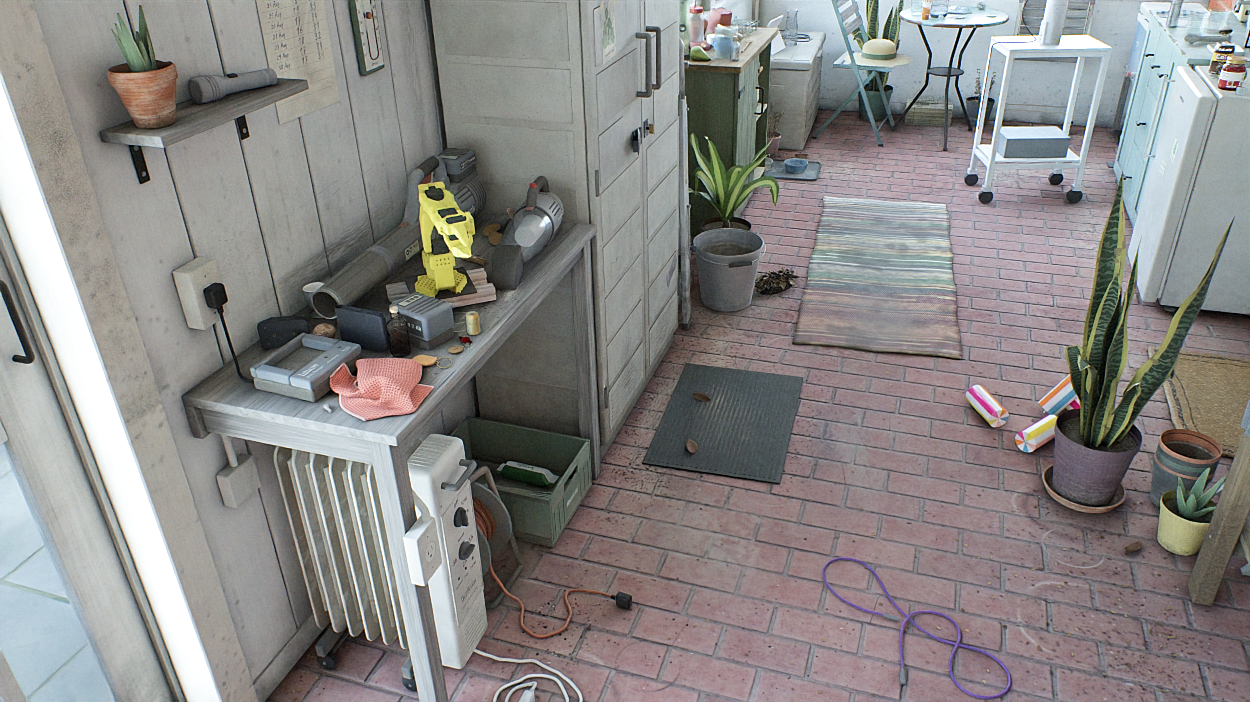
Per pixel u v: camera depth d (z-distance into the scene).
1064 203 4.647
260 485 1.937
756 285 3.852
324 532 2.030
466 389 2.856
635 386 3.022
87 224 1.459
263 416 1.682
